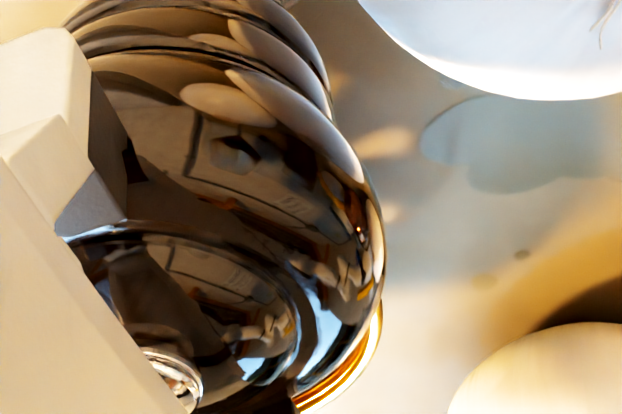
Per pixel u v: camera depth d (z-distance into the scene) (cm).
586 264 32.8
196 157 12.7
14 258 6.1
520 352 32.1
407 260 32.7
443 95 28.1
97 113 11.6
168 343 13.3
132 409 7.2
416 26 18.5
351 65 27.4
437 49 18.8
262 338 13.7
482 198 30.8
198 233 13.0
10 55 11.6
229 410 15.7
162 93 12.9
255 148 12.9
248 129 13.0
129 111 12.8
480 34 17.9
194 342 13.3
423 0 17.9
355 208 13.8
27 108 10.8
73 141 10.5
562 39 17.6
